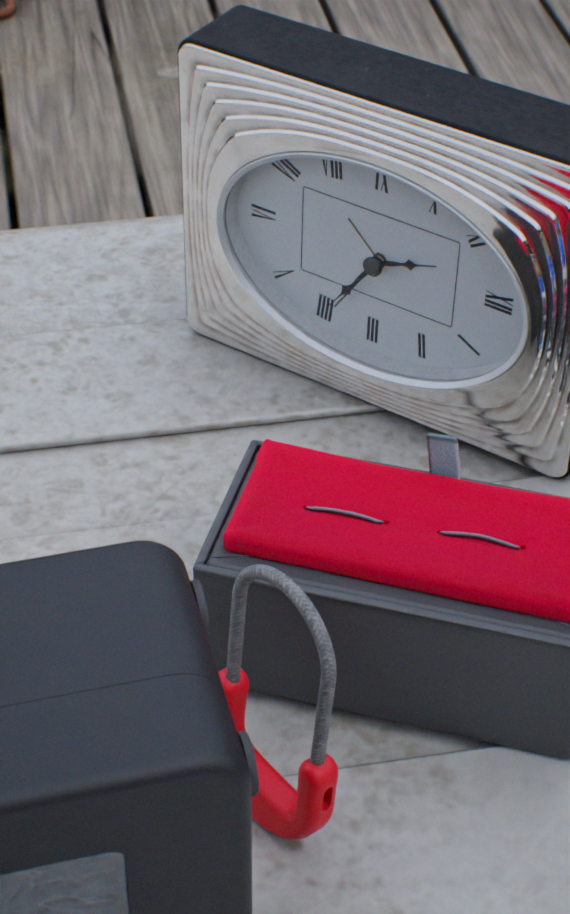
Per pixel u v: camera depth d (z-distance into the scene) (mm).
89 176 1616
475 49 1826
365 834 349
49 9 1885
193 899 262
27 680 253
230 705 341
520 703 356
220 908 265
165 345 477
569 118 393
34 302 497
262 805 344
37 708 249
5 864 244
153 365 470
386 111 398
